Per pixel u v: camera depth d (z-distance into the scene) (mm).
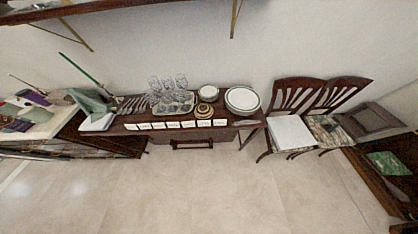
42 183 1081
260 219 878
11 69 575
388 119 920
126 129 623
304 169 1111
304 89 797
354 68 702
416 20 445
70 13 259
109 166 1200
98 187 1061
